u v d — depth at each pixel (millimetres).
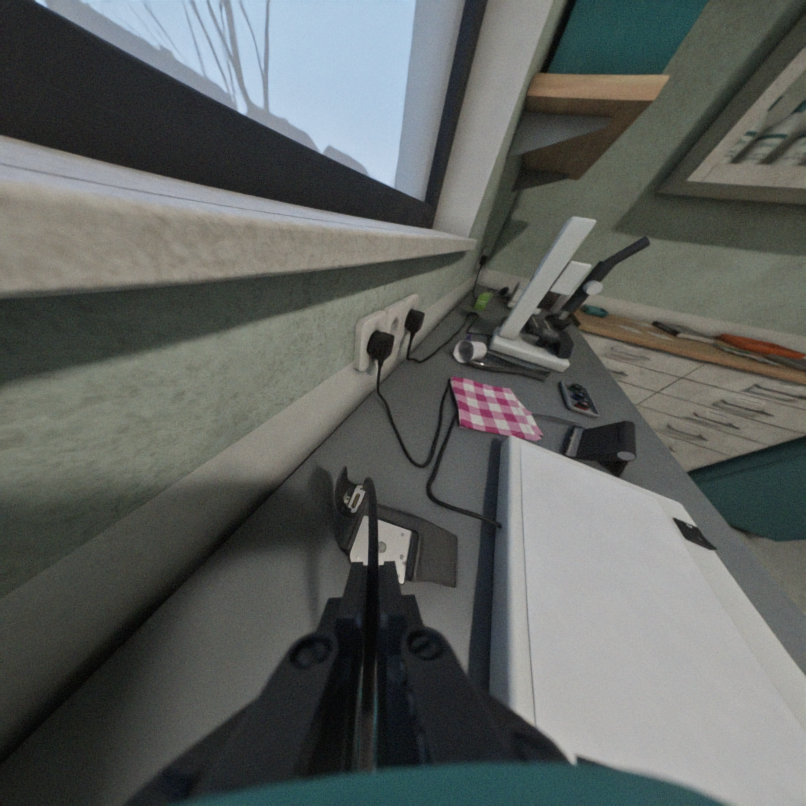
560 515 237
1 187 52
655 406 1121
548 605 177
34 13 109
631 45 438
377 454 295
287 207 177
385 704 53
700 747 143
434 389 438
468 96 460
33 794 120
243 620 166
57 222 58
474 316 889
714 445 1131
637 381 1083
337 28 231
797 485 1043
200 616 164
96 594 133
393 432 330
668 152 956
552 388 528
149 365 103
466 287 1062
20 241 55
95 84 124
